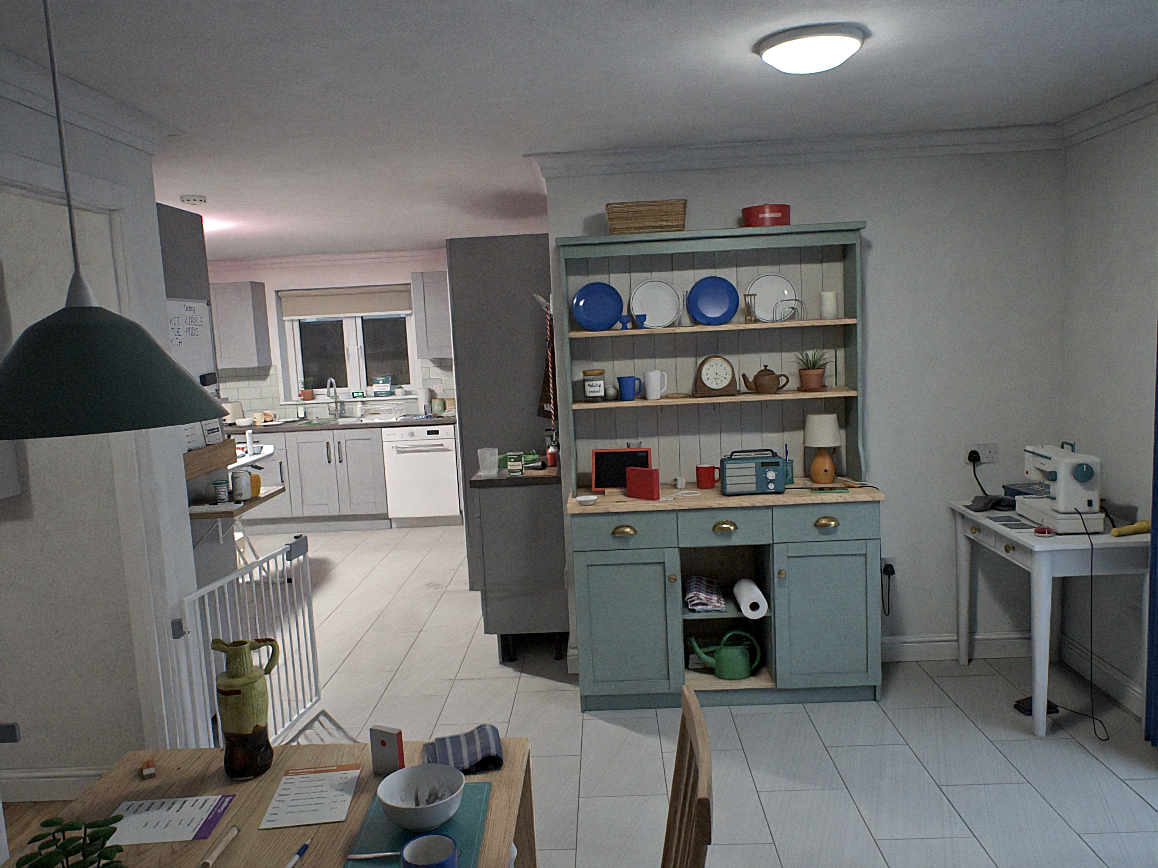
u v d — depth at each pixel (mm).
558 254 3882
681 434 3930
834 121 3421
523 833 1874
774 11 2161
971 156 3781
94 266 2798
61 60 2255
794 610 3594
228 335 7477
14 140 2292
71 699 3144
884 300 3867
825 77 2783
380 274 7683
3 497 2962
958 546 3914
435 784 1589
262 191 4336
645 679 3649
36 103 2365
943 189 3801
